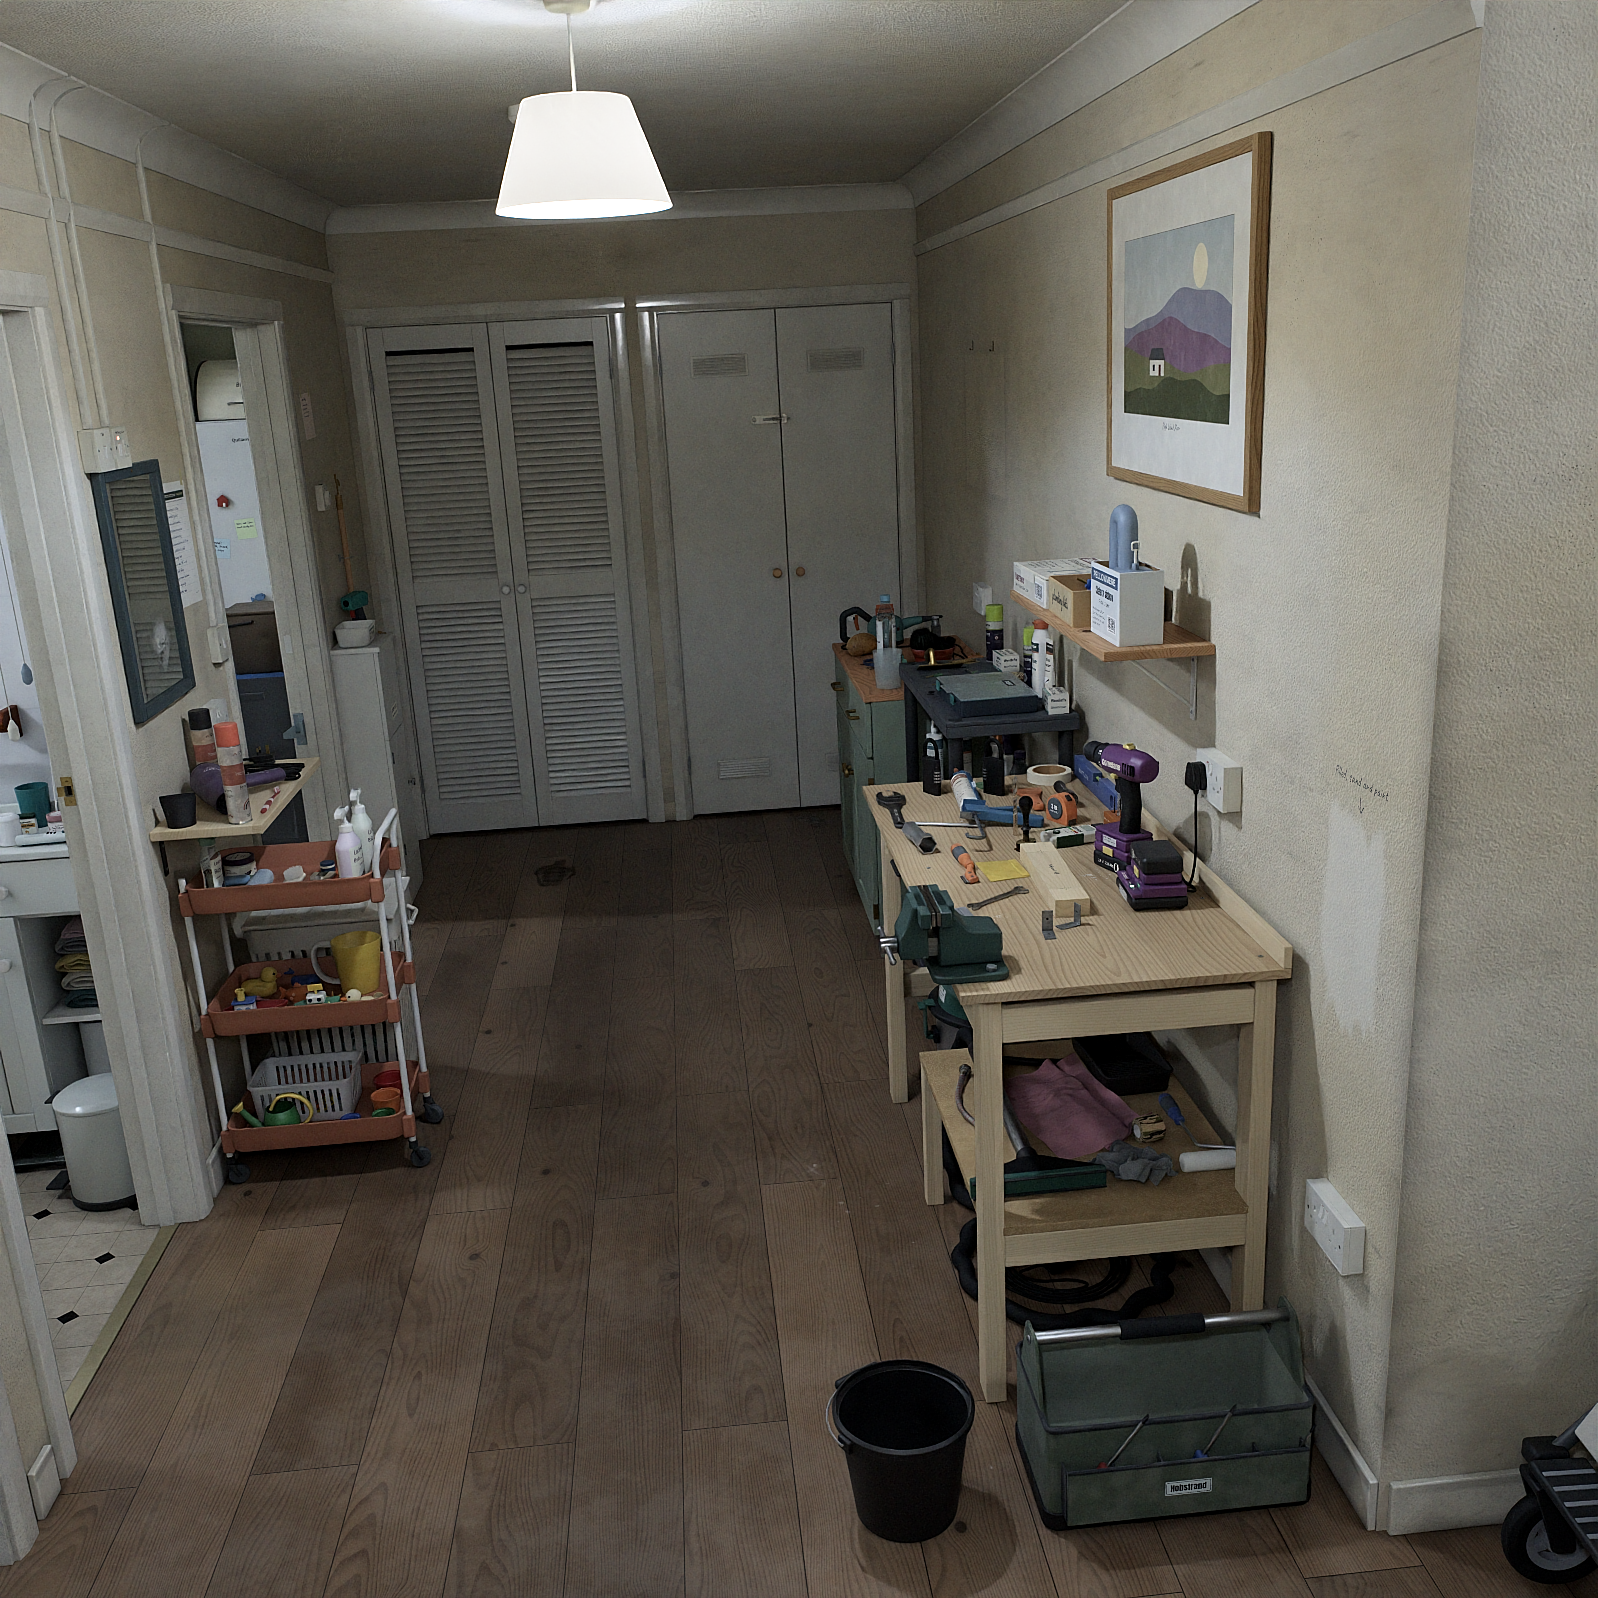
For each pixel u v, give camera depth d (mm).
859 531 6058
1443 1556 2359
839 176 5360
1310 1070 2543
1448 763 2057
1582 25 1807
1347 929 2356
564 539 5978
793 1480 2587
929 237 5408
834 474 5986
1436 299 1949
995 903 2886
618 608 6059
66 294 3064
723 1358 2911
